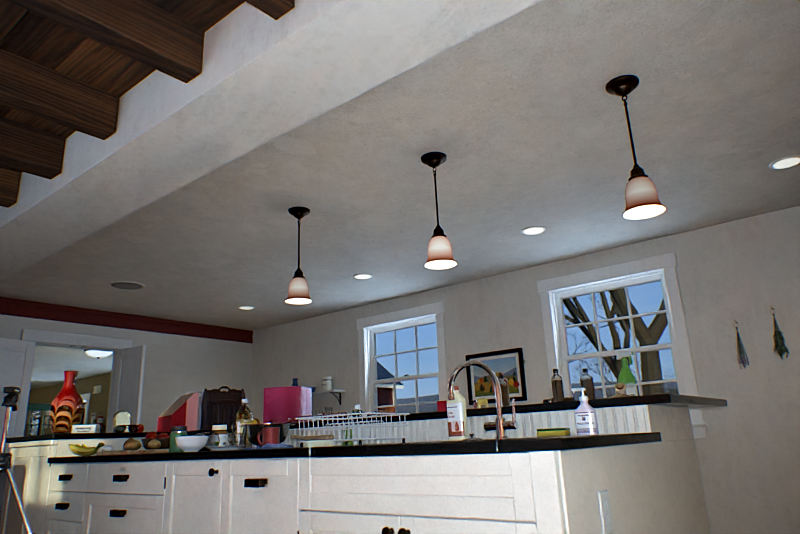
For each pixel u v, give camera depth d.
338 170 3.490
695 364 4.602
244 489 2.322
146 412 6.803
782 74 2.722
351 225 4.382
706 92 2.842
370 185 3.713
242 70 2.052
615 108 2.949
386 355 6.703
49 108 2.385
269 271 5.445
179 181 2.879
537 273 5.615
